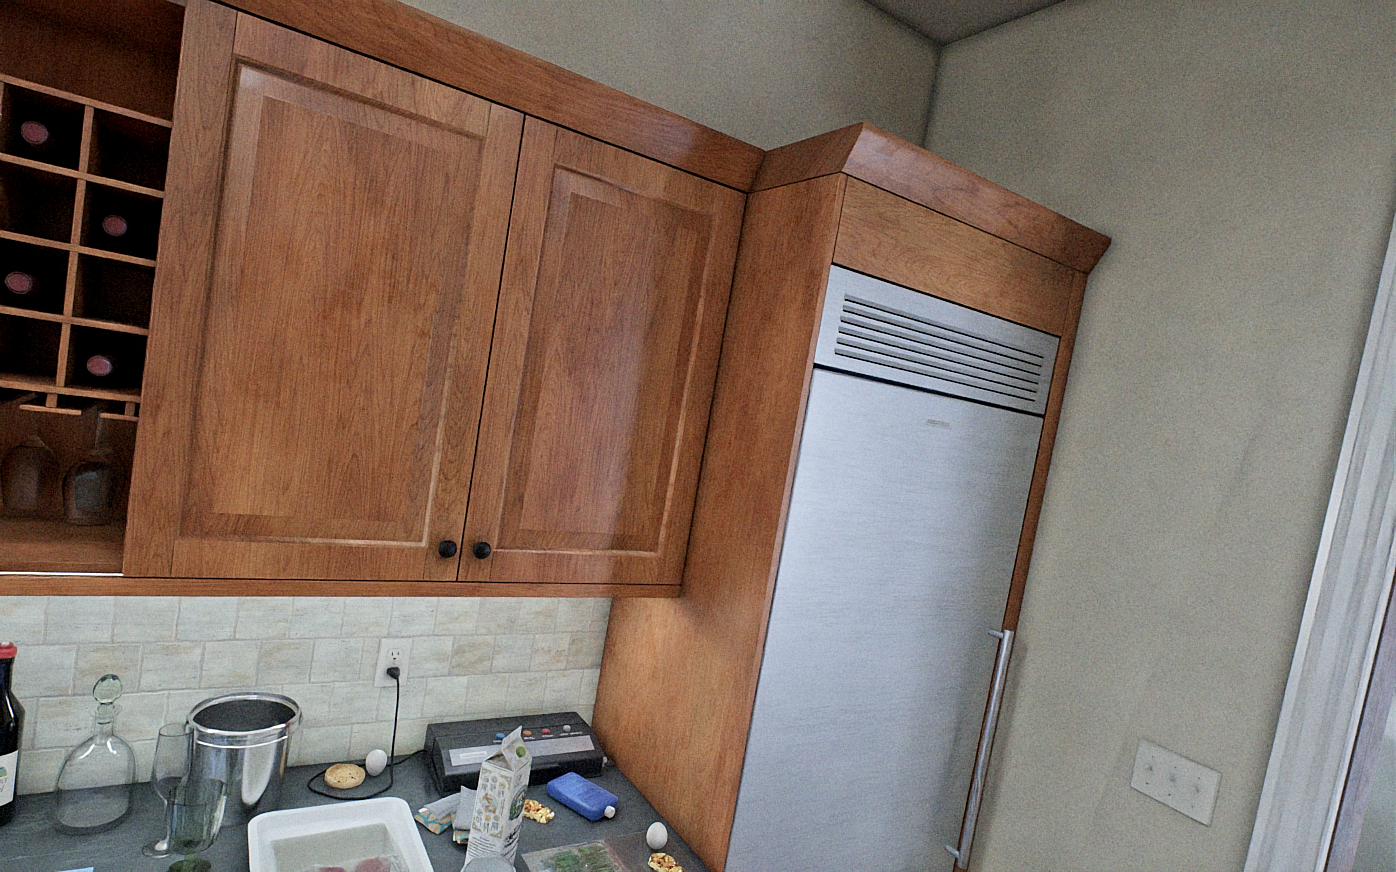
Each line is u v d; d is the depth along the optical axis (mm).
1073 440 1869
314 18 1191
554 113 1414
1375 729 1409
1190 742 1590
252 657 1581
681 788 1657
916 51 2298
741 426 1607
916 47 2296
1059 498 1884
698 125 1539
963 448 1729
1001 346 1751
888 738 1743
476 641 1832
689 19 1896
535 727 1850
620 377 1577
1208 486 1610
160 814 1423
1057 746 1825
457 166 1350
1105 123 1883
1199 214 1680
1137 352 1762
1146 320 1752
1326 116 1502
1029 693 1898
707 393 1694
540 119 1421
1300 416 1488
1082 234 1779
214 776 1400
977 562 1818
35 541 1228
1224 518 1579
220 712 1524
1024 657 1919
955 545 1765
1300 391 1492
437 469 1409
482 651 1844
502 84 1351
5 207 1124
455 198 1357
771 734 1549
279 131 1202
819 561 1547
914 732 1789
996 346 1742
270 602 1584
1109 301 1829
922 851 1874
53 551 1195
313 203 1241
